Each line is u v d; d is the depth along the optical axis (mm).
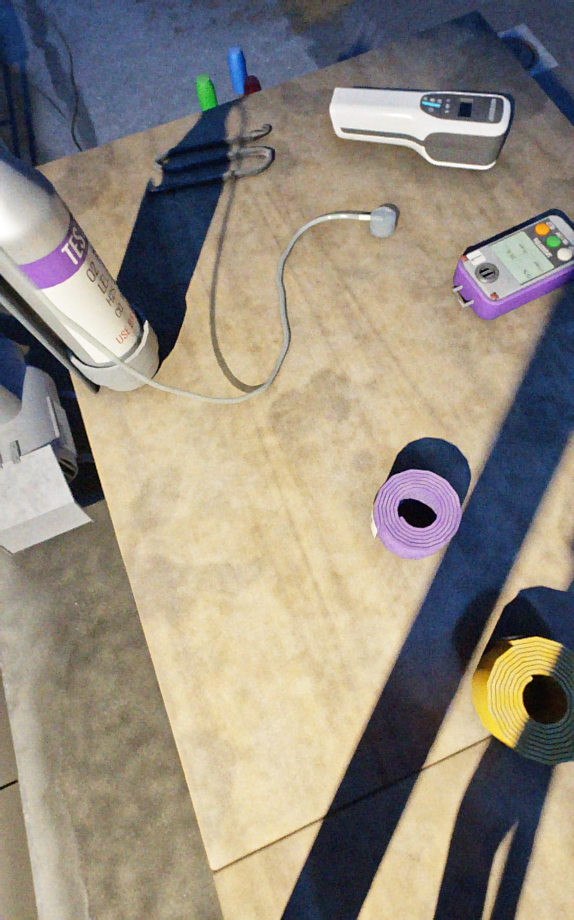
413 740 414
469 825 392
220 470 503
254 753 417
